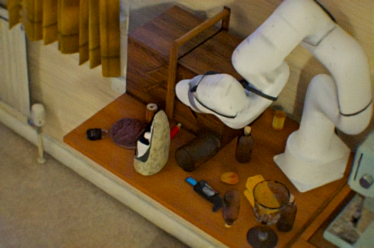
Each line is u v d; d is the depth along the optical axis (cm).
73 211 279.3
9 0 229.3
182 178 189.8
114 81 224.8
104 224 276.0
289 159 189.7
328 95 174.0
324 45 157.1
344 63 154.6
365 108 165.6
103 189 286.9
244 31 206.2
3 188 284.8
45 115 289.1
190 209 182.6
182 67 191.4
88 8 214.8
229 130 196.4
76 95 269.8
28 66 279.7
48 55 268.3
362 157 164.4
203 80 159.3
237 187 188.9
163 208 271.5
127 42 200.1
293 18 153.1
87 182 290.3
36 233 270.5
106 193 287.0
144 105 208.6
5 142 302.5
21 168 292.9
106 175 282.7
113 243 270.0
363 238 176.0
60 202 282.0
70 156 289.8
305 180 189.8
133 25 232.7
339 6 183.1
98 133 197.4
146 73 200.1
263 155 197.8
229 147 199.0
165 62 194.3
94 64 224.7
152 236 273.6
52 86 276.4
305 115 182.1
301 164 187.1
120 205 283.2
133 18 231.1
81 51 222.5
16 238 268.1
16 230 270.7
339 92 160.7
